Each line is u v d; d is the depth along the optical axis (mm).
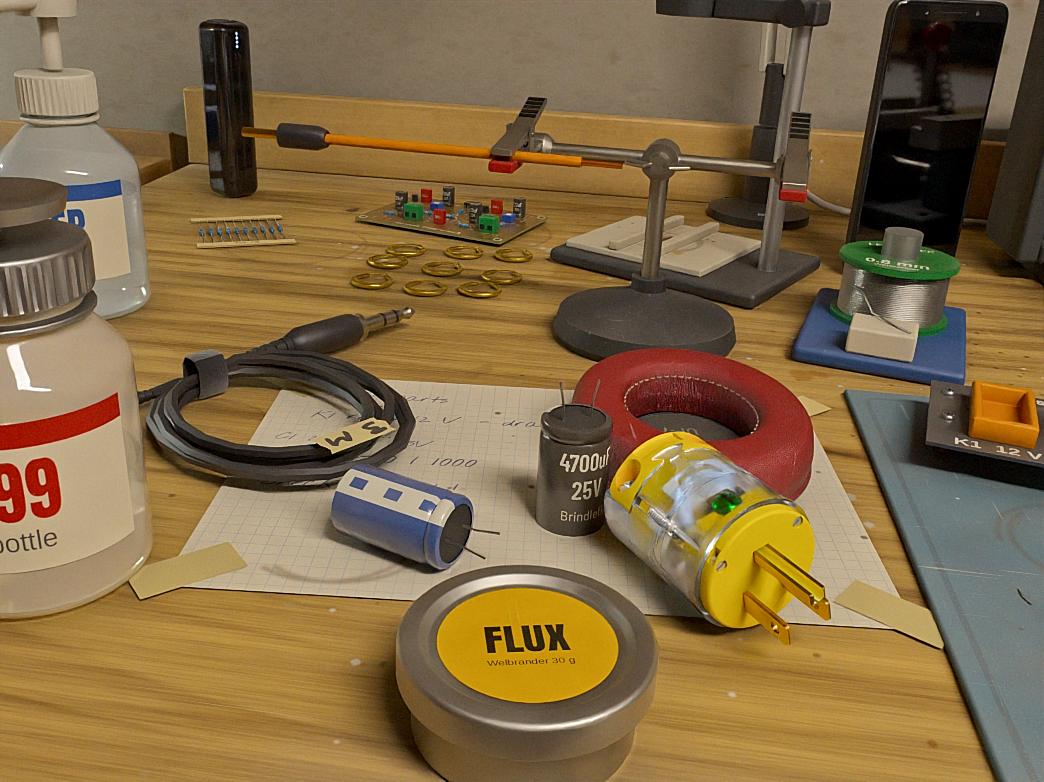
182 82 775
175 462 344
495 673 218
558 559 299
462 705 206
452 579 246
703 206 720
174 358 426
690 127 708
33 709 234
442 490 289
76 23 768
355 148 747
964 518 328
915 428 389
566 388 416
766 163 429
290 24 746
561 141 724
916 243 470
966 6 527
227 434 364
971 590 290
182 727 231
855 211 562
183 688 243
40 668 247
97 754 222
